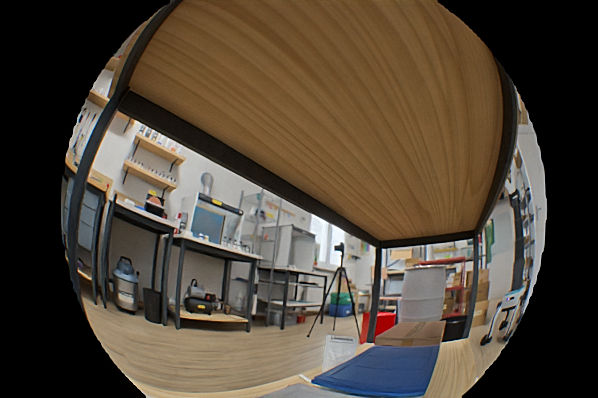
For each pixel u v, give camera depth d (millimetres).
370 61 251
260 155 544
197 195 1761
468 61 166
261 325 2331
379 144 447
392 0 125
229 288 2435
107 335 434
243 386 717
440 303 1488
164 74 263
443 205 702
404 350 503
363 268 5184
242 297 2358
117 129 1373
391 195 685
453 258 1872
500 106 206
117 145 1404
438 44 171
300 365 1160
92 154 201
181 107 364
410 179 568
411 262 3970
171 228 1493
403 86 282
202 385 589
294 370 1058
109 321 638
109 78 976
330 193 727
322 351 1522
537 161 736
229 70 286
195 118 403
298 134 452
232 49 243
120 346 462
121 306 986
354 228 1020
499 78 139
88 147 187
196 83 305
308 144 483
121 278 1062
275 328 2282
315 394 268
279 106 373
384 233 1149
